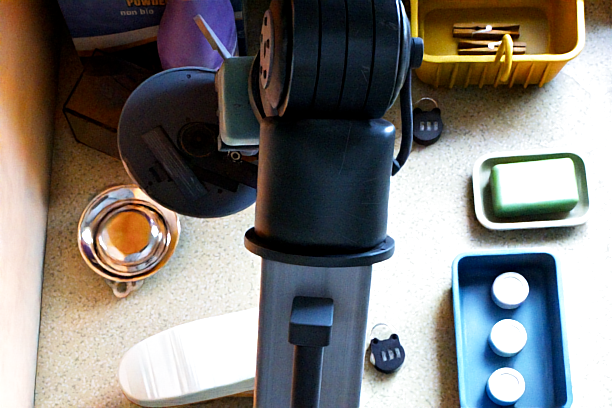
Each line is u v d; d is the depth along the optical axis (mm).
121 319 1190
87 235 1193
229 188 853
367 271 579
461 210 1179
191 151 852
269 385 611
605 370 1126
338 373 603
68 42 1269
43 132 1199
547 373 1127
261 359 606
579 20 1132
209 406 1159
